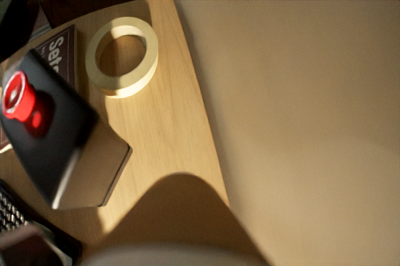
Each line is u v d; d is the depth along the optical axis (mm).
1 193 107
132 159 185
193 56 276
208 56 219
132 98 202
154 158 190
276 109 116
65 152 60
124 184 176
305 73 82
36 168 54
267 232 145
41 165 55
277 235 129
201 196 51
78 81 194
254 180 162
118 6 237
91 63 184
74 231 148
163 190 55
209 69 225
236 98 172
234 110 181
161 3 252
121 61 212
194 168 195
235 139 191
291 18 81
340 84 58
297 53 85
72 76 180
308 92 83
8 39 737
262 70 123
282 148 116
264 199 147
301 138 95
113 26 203
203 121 211
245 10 123
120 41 220
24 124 57
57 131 61
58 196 56
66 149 60
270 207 138
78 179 69
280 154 119
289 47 90
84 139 65
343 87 57
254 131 151
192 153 199
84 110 66
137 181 180
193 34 255
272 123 124
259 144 146
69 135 62
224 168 235
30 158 54
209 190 63
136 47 221
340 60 55
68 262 122
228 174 225
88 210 159
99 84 179
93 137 71
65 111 64
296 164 102
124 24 206
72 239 134
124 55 215
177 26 243
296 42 83
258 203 159
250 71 139
